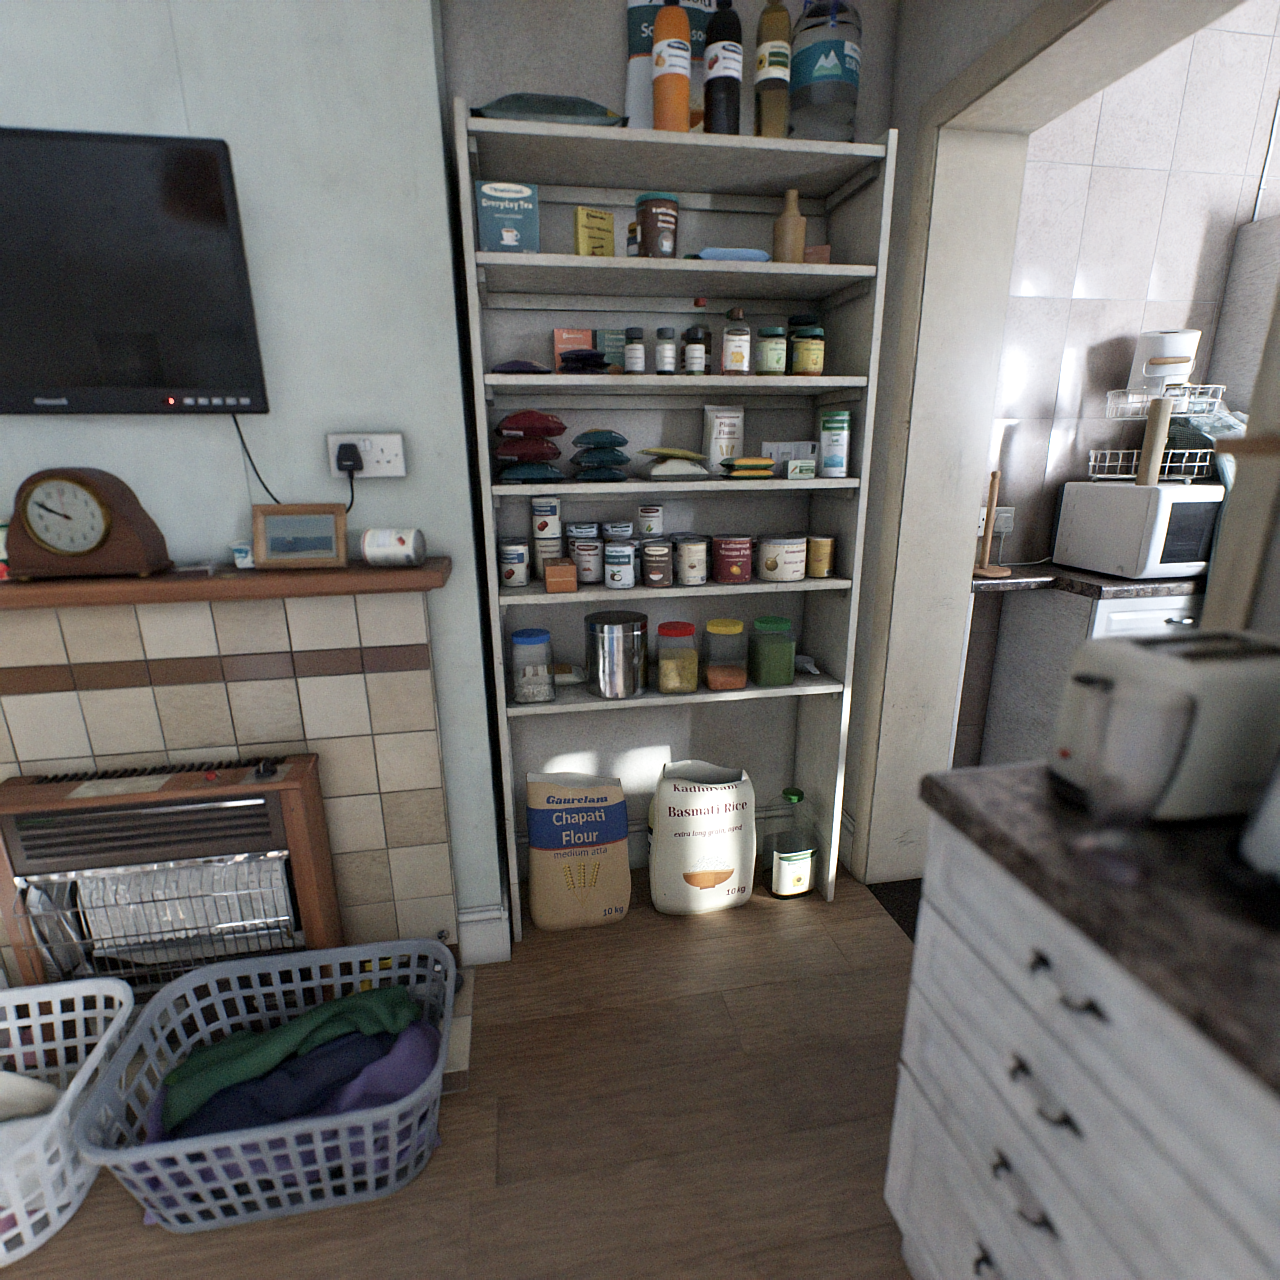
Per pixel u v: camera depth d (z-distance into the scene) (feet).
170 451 4.530
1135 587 6.072
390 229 4.401
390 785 5.339
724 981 5.769
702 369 5.265
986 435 5.892
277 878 5.231
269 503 4.722
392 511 4.877
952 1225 3.011
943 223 5.341
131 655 4.744
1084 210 6.293
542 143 4.695
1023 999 2.480
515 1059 5.051
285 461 4.667
